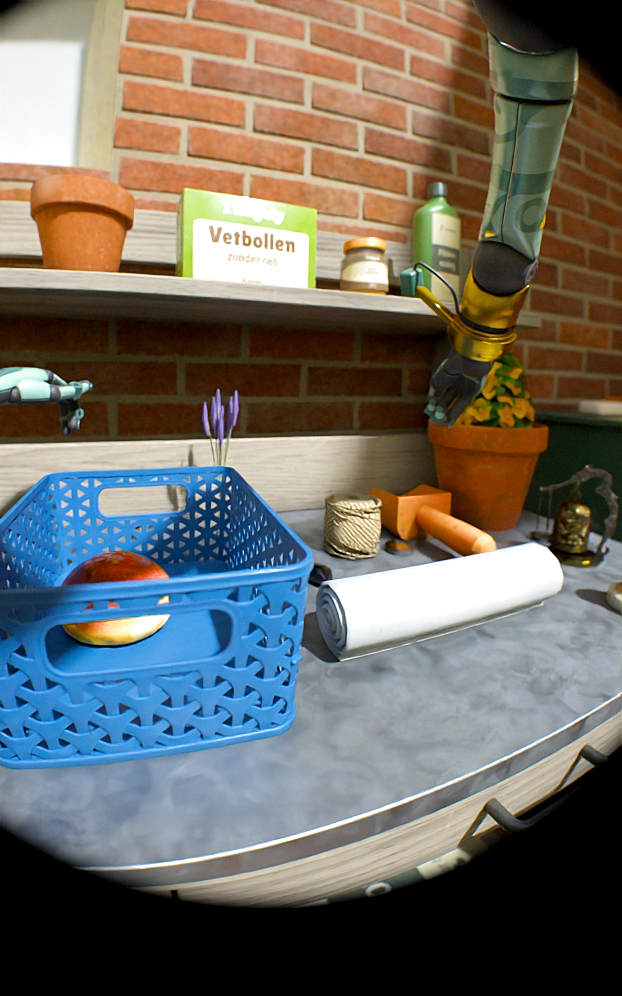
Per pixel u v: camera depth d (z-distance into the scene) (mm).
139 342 665
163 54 626
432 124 784
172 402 692
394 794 198
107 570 329
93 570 329
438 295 657
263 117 685
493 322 370
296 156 710
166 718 221
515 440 551
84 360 646
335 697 275
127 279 460
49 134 755
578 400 983
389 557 511
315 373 762
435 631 330
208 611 374
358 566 485
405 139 769
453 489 618
